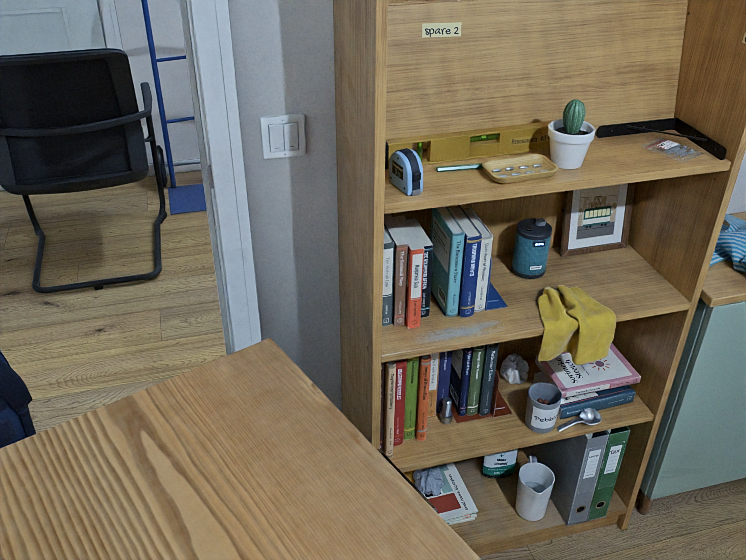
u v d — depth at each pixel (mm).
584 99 1475
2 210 3443
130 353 2603
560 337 1520
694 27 1448
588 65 1449
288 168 1489
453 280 1479
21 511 1093
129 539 1054
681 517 2044
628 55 1463
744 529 2013
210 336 2685
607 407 1789
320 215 1568
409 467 1639
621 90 1489
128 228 3316
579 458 1789
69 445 1201
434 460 1650
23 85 2504
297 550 1041
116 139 2741
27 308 2817
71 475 1150
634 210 1732
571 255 1725
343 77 1323
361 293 1440
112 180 2757
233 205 1489
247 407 1274
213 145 1409
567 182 1324
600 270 1680
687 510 2063
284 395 1299
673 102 1530
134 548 1042
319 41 1365
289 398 1293
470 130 1387
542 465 1913
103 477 1147
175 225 3341
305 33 1351
